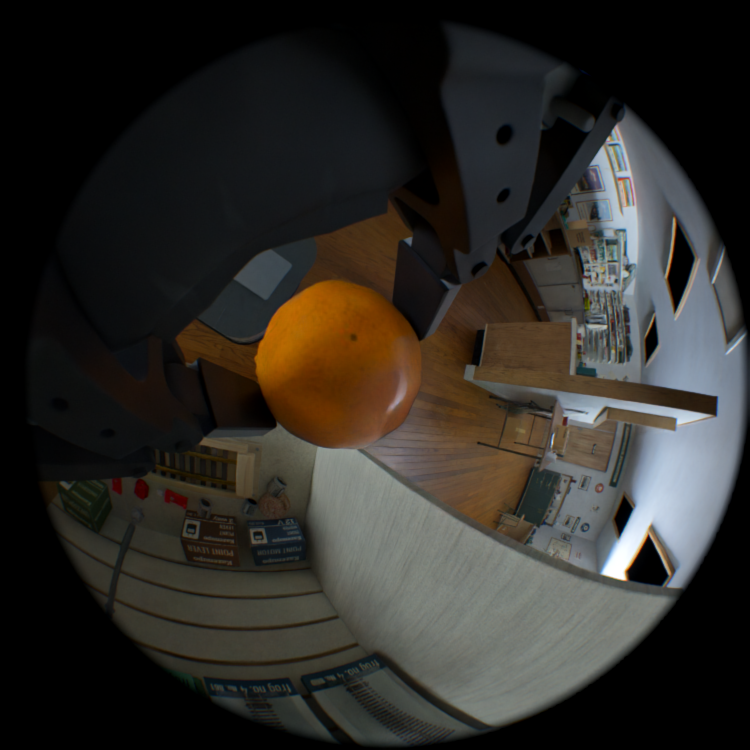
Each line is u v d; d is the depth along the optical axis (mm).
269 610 184
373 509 245
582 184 1311
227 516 305
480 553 126
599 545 1910
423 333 77
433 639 105
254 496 339
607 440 3013
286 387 55
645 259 1271
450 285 51
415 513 193
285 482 391
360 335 56
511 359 1454
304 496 418
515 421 2362
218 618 106
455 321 1578
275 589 243
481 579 113
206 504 276
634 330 2614
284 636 138
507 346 1501
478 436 2012
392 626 148
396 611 157
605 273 2585
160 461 213
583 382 928
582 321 2428
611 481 2551
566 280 1843
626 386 674
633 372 2623
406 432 1383
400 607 156
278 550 301
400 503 213
